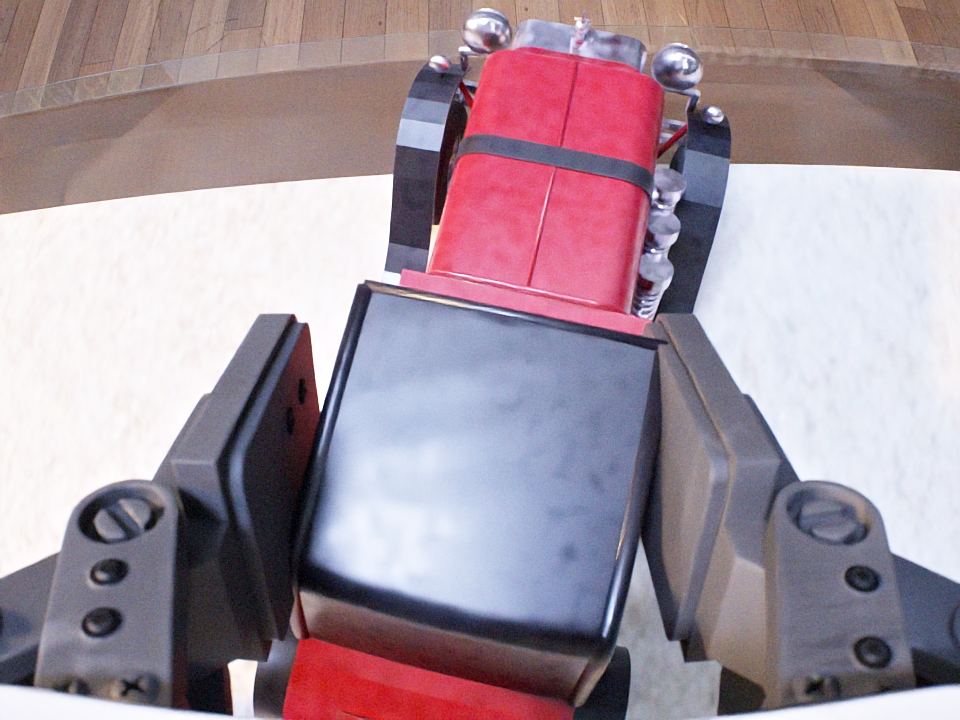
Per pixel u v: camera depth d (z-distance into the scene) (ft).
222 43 4.443
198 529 0.245
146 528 0.223
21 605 0.204
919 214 0.588
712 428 0.263
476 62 0.700
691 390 0.287
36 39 4.609
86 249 0.619
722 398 0.274
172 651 0.175
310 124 0.691
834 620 0.181
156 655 0.172
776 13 4.310
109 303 0.603
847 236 0.585
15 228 0.631
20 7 4.725
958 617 0.194
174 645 0.179
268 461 0.279
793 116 0.670
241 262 0.606
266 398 0.282
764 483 0.240
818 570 0.199
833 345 0.561
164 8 4.573
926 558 0.511
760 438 0.249
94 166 0.696
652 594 0.520
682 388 0.289
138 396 0.580
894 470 0.531
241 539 0.258
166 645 0.176
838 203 0.594
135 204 0.627
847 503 0.233
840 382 0.553
